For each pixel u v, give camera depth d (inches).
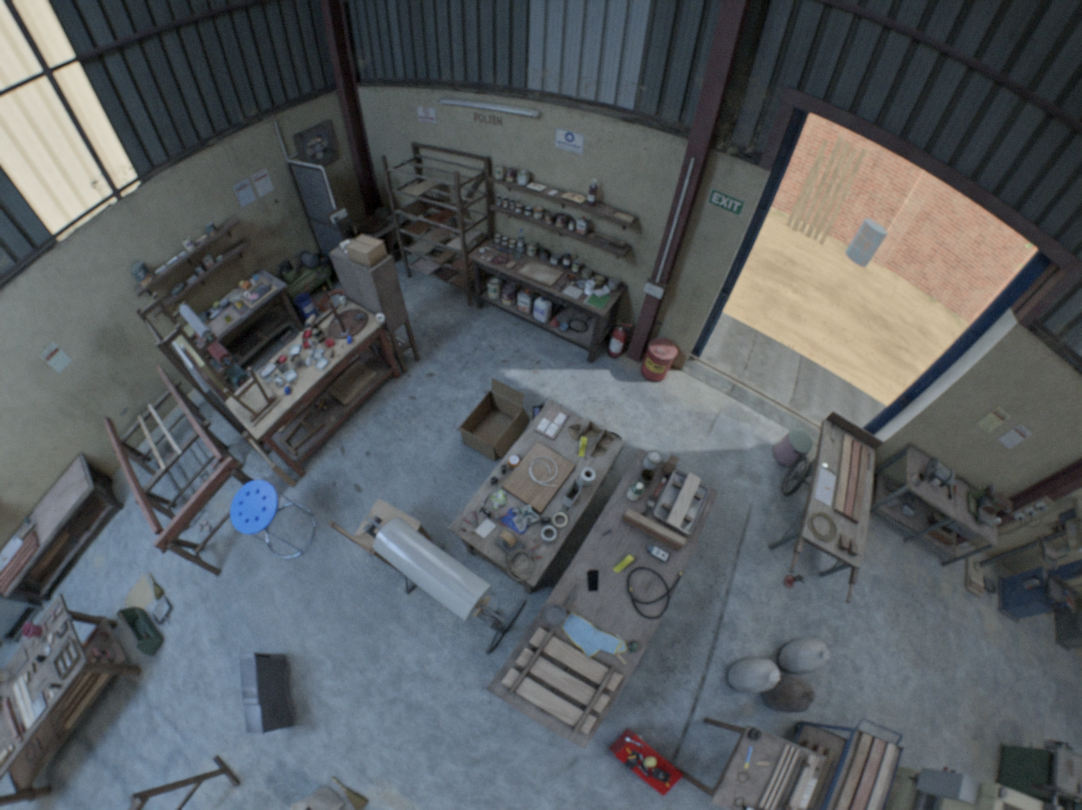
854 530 108.54
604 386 167.34
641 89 100.40
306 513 126.42
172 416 148.05
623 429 155.66
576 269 159.48
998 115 45.22
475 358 173.30
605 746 91.93
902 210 215.21
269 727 75.83
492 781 84.83
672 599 118.68
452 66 123.99
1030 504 85.04
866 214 240.49
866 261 245.75
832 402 168.64
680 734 93.26
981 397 88.89
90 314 96.75
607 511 104.78
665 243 125.40
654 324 164.59
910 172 194.85
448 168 161.48
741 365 178.51
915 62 50.97
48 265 74.66
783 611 114.63
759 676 90.11
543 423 120.64
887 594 114.57
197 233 126.08
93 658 76.08
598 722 74.09
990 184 56.42
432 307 191.39
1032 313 63.16
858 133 70.75
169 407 147.86
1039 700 74.67
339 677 98.83
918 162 64.98
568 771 87.39
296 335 179.01
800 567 123.56
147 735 72.77
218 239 136.66
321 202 157.87
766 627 111.81
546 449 115.12
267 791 72.98
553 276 157.88
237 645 98.91
